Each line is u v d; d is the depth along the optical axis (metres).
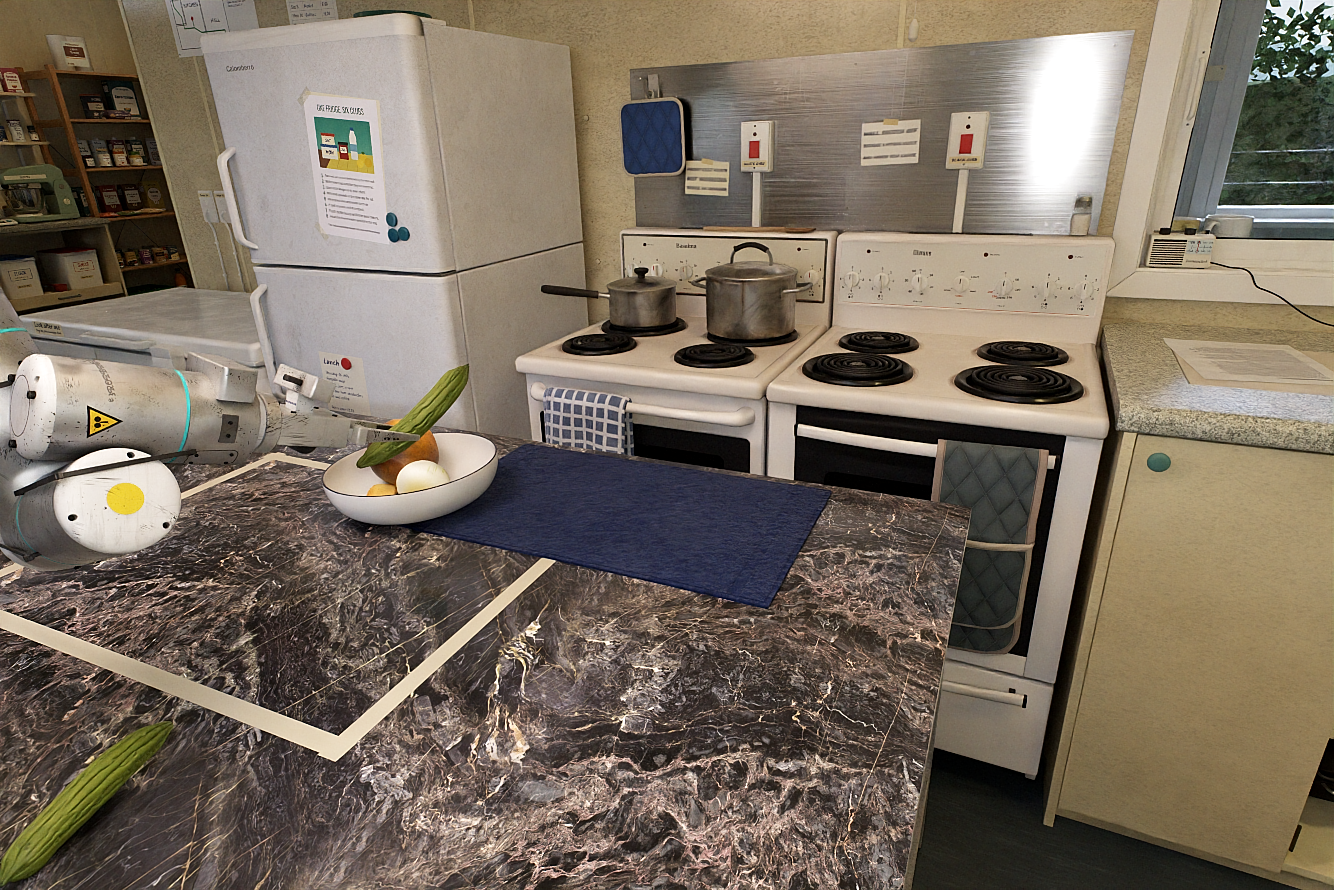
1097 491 1.483
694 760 0.781
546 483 1.411
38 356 0.706
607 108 2.122
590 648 0.957
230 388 0.799
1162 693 1.390
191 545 1.240
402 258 1.743
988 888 1.453
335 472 1.348
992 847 1.534
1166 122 1.601
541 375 1.779
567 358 1.730
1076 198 1.666
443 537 1.238
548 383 1.778
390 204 1.703
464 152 1.737
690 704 0.858
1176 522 1.280
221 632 1.014
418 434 1.021
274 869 0.680
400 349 1.846
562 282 2.170
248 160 1.838
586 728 0.828
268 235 1.899
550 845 0.693
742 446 1.623
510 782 0.762
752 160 1.962
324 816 0.731
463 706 0.866
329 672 0.930
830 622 0.993
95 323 2.347
